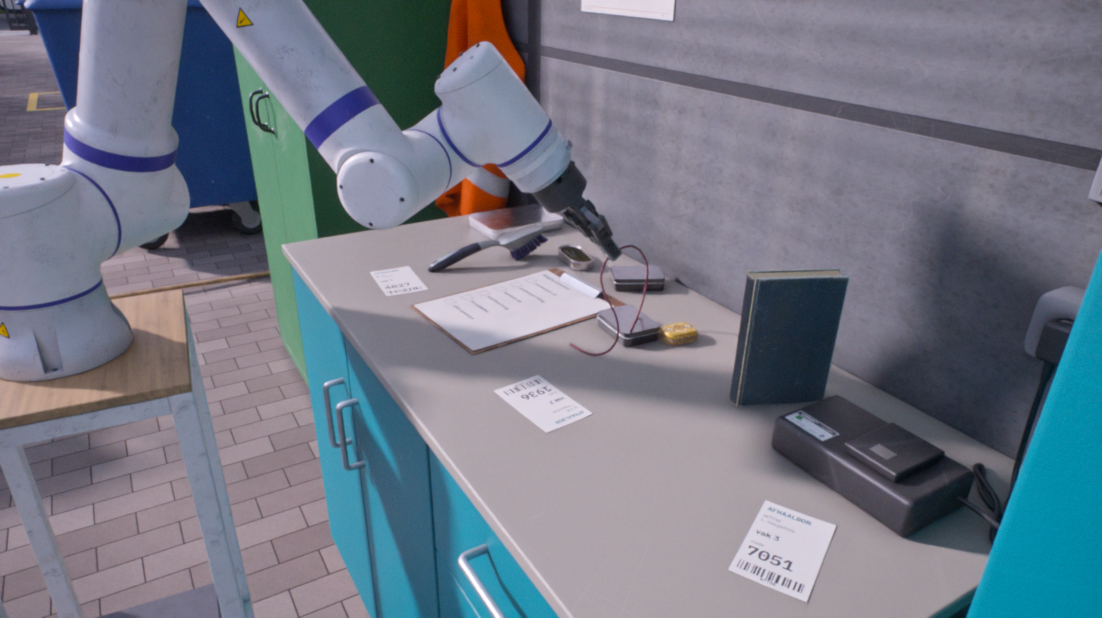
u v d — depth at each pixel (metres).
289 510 2.194
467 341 1.202
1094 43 0.774
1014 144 0.864
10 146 6.289
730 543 0.796
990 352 0.942
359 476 1.467
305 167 2.040
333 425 1.424
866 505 0.836
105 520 2.142
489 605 0.814
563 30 1.612
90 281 1.116
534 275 1.459
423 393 1.063
